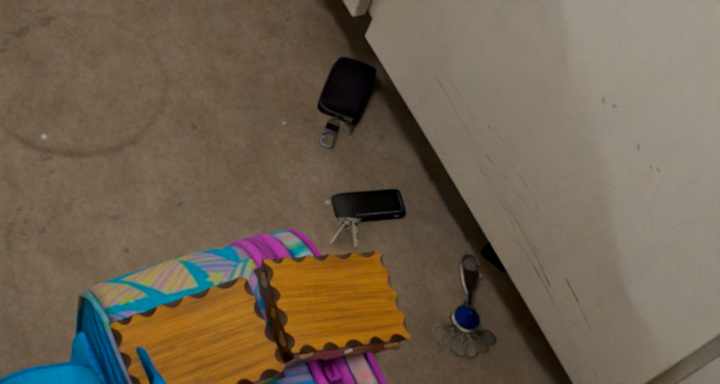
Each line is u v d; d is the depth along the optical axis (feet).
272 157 3.878
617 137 2.738
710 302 2.603
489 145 3.292
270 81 4.052
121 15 4.017
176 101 3.885
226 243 3.645
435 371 3.617
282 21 4.222
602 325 3.053
